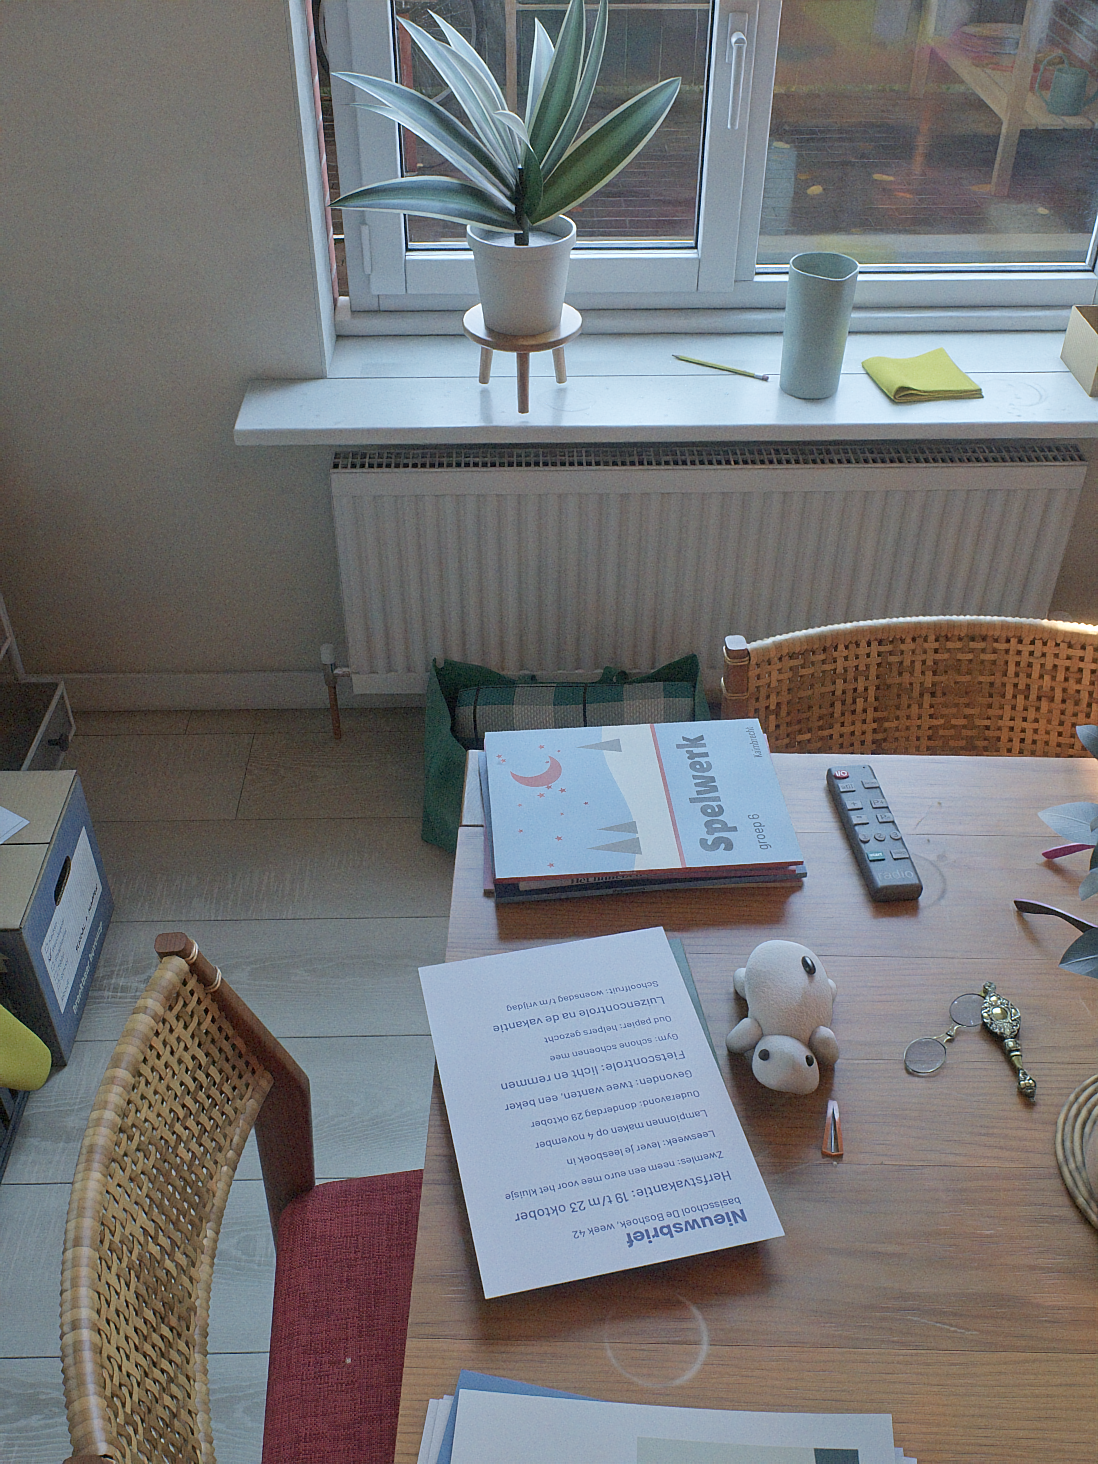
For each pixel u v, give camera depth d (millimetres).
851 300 2117
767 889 1243
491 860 1254
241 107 1999
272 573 2494
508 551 2314
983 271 2404
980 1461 860
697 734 1354
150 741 2596
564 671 2474
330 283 2312
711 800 1279
